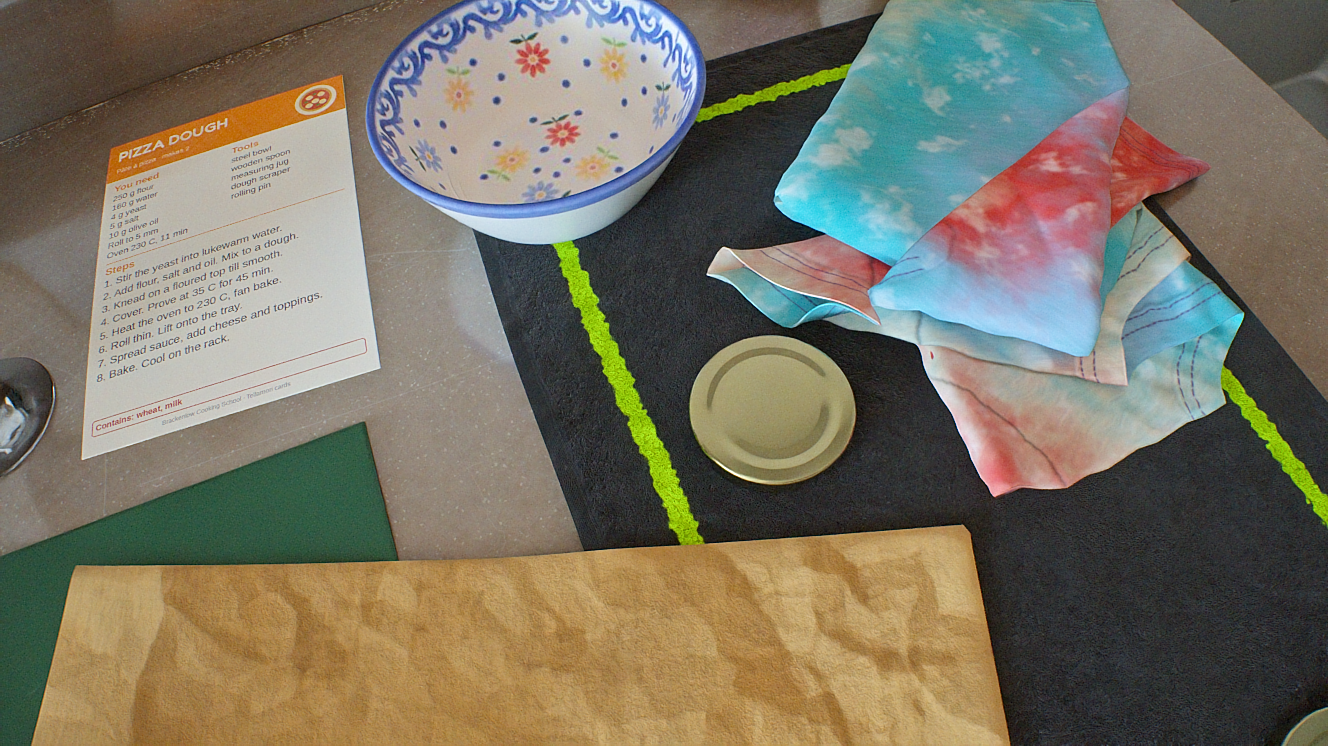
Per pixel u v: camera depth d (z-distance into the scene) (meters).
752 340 0.335
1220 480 0.303
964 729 0.262
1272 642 0.269
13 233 0.411
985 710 0.264
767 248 0.370
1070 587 0.286
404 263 0.384
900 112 0.400
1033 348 0.332
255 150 0.430
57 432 0.344
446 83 0.387
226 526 0.316
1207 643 0.271
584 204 0.315
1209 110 0.417
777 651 0.280
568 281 0.368
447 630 0.291
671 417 0.331
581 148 0.397
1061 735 0.260
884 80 0.410
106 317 0.376
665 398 0.335
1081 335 0.313
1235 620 0.275
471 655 0.286
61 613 0.297
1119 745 0.256
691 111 0.331
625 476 0.318
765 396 0.322
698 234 0.379
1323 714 0.246
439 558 0.308
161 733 0.272
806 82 0.430
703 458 0.321
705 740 0.265
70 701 0.278
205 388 0.352
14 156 0.445
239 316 0.371
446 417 0.340
